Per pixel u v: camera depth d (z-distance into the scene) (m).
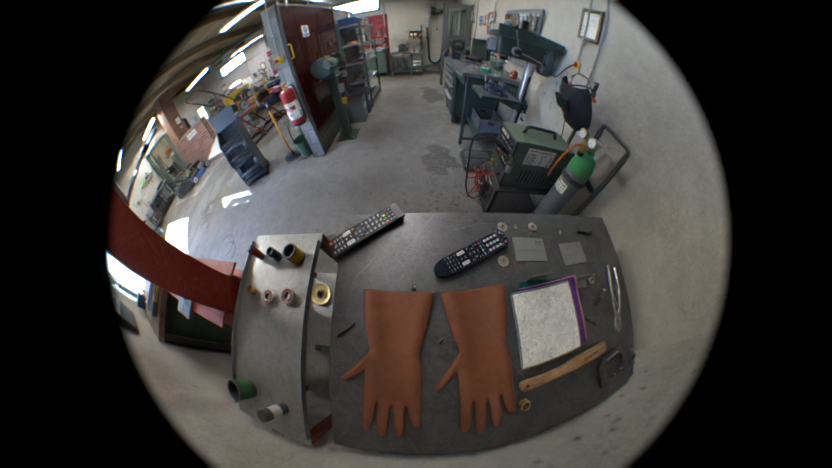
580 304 0.354
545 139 0.825
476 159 1.738
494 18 1.064
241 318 0.311
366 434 0.238
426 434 0.242
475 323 0.355
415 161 1.810
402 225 0.479
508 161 0.895
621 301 0.341
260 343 0.289
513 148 0.843
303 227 1.456
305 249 0.405
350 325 0.357
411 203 1.544
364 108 2.155
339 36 1.384
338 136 2.152
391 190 1.620
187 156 1.982
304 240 0.417
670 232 0.281
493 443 0.216
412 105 2.564
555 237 0.455
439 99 2.710
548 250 0.437
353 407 0.271
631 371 0.216
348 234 0.442
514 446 0.206
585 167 0.624
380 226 0.451
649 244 0.415
